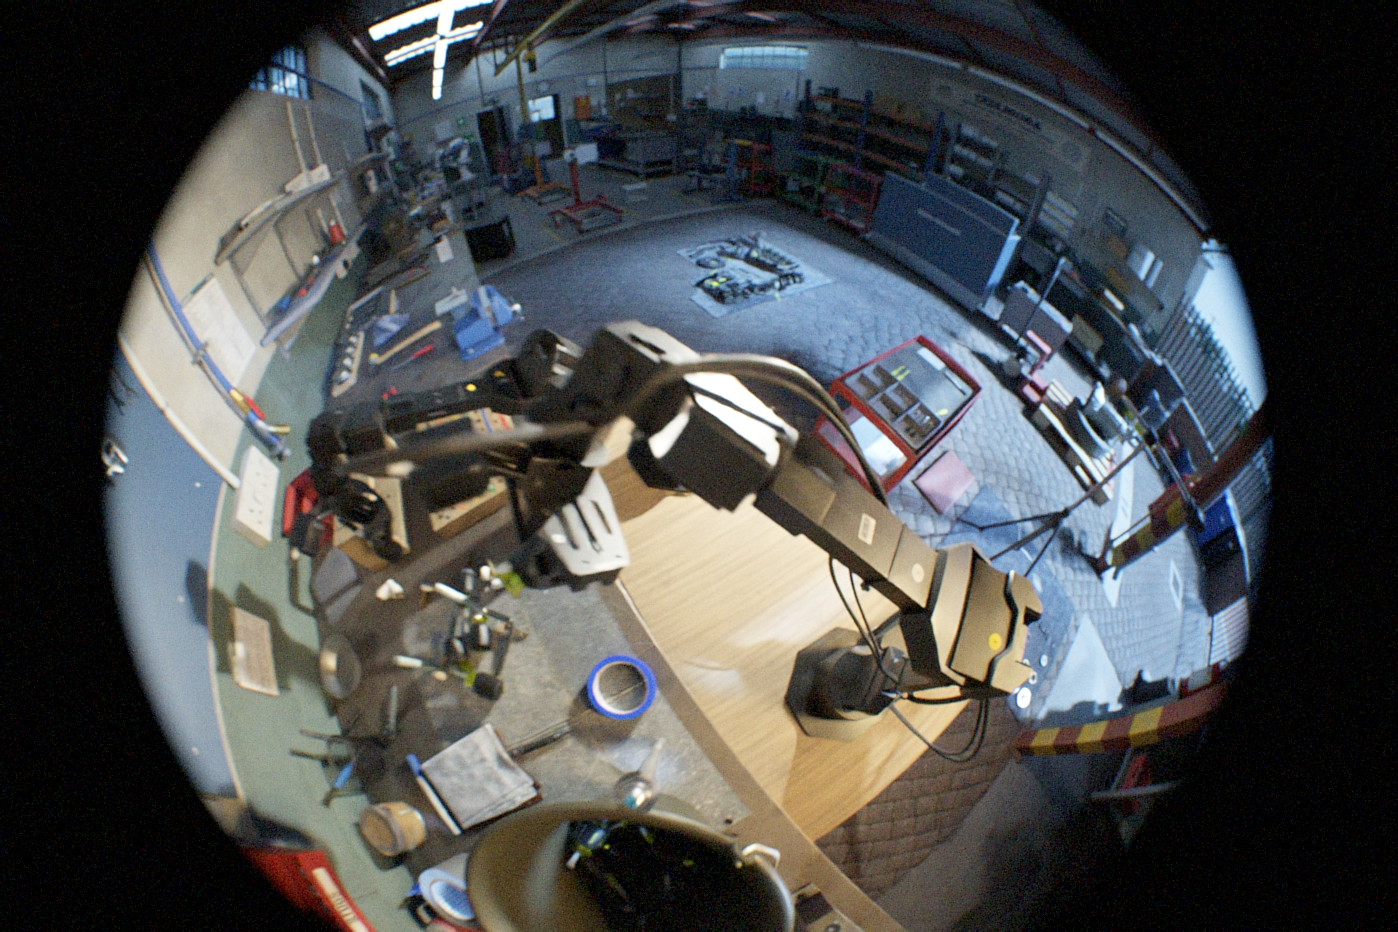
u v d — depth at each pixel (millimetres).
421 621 508
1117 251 1502
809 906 238
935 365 1551
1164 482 1671
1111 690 849
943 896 498
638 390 161
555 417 205
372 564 531
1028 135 1695
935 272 2827
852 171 2885
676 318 2412
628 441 816
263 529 376
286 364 616
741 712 523
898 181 2513
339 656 433
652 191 4306
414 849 256
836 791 429
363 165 1200
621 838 330
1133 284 1557
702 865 282
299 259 688
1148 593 1107
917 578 193
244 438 390
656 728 446
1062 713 910
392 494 622
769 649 581
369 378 868
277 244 510
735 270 2787
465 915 161
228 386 315
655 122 4447
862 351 2272
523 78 4223
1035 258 2627
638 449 793
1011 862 471
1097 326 2429
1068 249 2296
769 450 162
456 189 5666
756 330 2343
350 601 507
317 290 554
